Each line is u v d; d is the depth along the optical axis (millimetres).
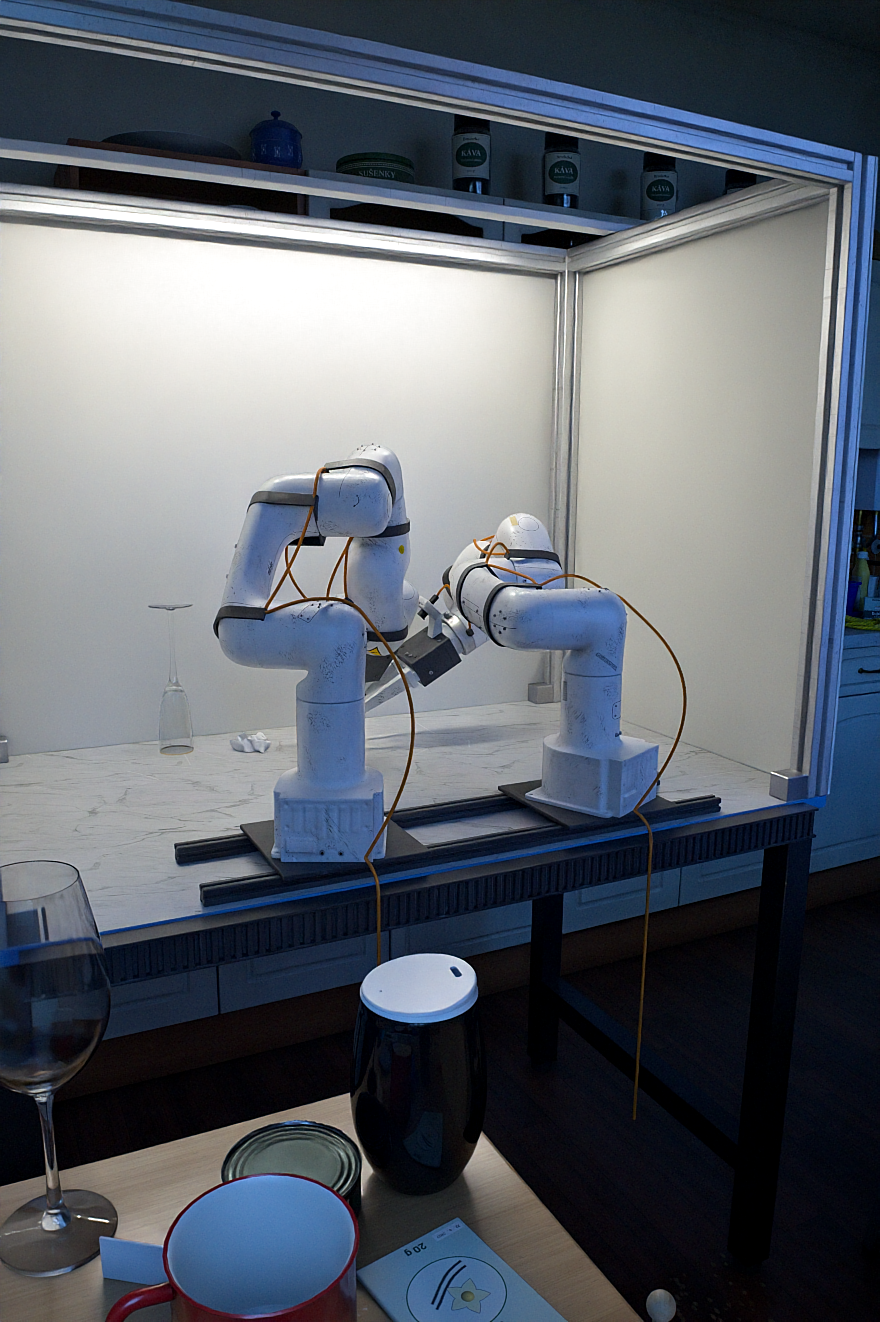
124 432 1573
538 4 2609
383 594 1322
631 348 1743
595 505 1879
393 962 632
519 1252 561
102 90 2176
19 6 805
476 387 1838
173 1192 606
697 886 2634
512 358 1861
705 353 1575
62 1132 1904
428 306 1767
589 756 1250
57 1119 1943
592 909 2481
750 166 1199
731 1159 1571
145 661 1652
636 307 1721
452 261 1765
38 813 1314
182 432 1614
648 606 1758
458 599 1378
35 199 1429
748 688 1548
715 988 2484
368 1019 587
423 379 1788
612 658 1259
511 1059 2175
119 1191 606
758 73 2970
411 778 1486
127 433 1576
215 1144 652
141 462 1593
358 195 1486
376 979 612
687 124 1121
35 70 2109
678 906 2691
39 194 1422
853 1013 2360
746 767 1553
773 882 1448
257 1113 1978
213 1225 493
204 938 994
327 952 2160
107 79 2177
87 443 1551
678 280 1618
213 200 2310
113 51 874
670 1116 1976
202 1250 488
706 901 2737
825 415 1324
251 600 1121
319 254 1663
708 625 1620
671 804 1295
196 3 2230
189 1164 632
